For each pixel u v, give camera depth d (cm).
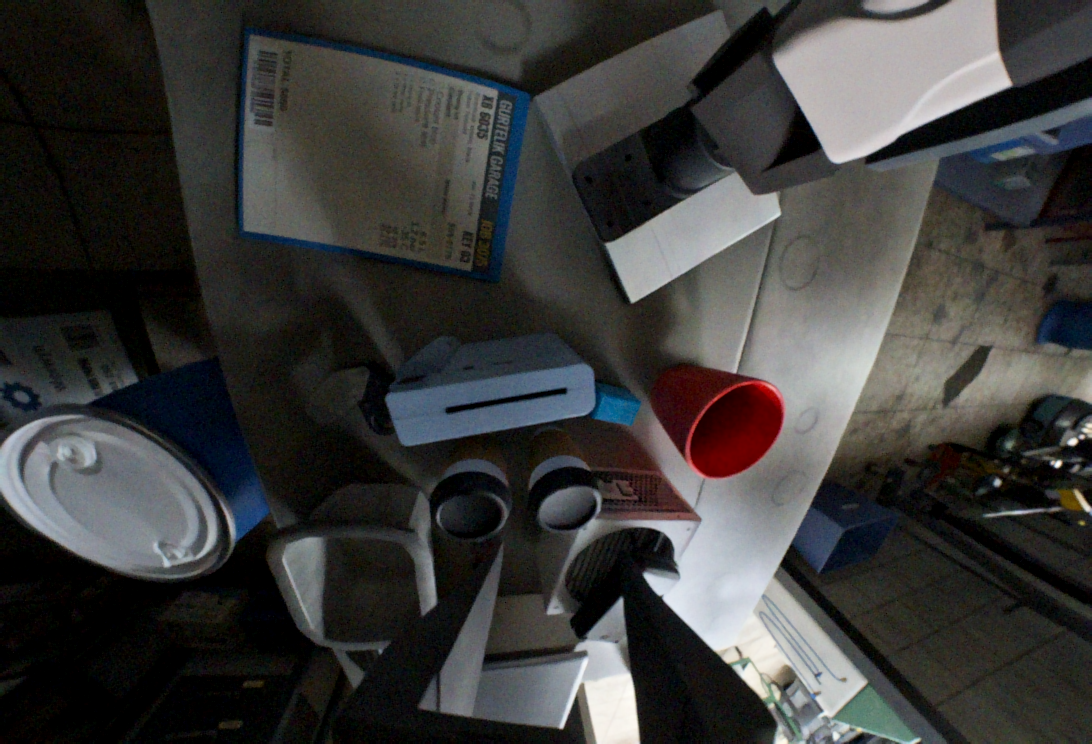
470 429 16.6
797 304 31.6
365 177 20.3
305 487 28.4
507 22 18.6
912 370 179.8
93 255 80.9
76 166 71.9
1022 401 238.0
